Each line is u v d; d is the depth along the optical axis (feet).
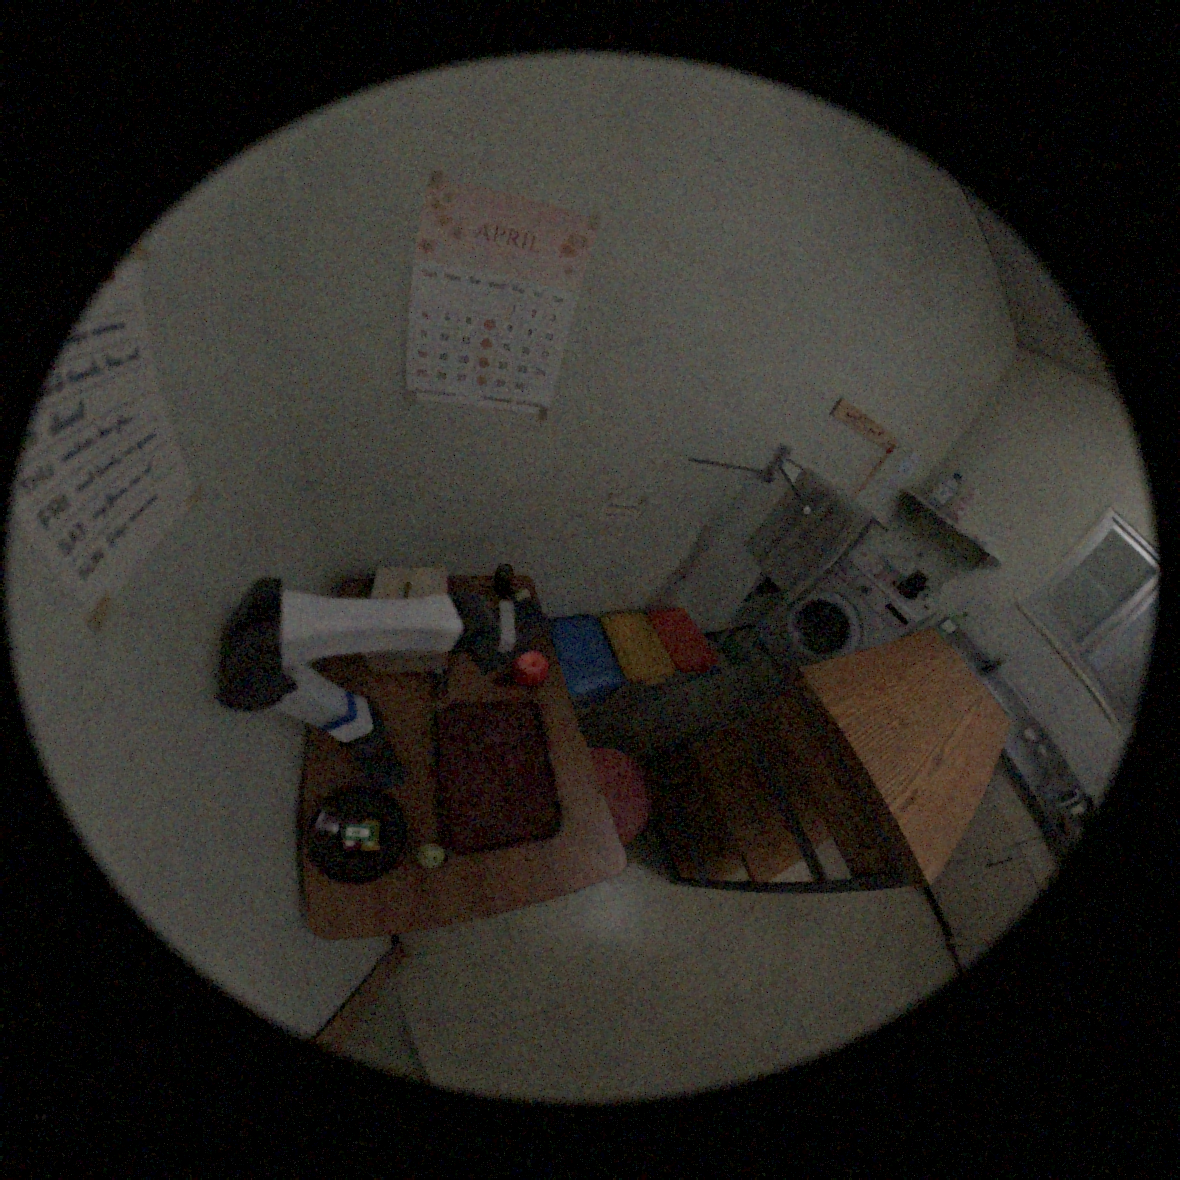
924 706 1.945
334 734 1.245
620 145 0.936
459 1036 1.278
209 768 0.785
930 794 1.311
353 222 0.960
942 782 1.390
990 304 1.916
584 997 1.839
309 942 0.855
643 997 1.883
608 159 1.001
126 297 0.298
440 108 0.596
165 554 0.725
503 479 2.495
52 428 0.237
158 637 0.674
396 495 2.295
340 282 1.176
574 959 2.166
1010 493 3.295
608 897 2.763
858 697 1.849
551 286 1.542
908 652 2.503
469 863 1.369
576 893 2.744
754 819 2.499
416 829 1.427
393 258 1.183
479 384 1.887
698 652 4.248
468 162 0.888
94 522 0.421
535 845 1.530
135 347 0.413
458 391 1.879
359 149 0.657
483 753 1.856
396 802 1.424
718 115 0.769
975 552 3.952
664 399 2.347
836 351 2.301
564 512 2.945
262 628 0.694
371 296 1.296
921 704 1.955
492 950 2.096
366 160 0.720
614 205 1.230
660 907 2.742
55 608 0.302
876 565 4.930
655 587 4.427
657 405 2.373
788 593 2.866
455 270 1.334
